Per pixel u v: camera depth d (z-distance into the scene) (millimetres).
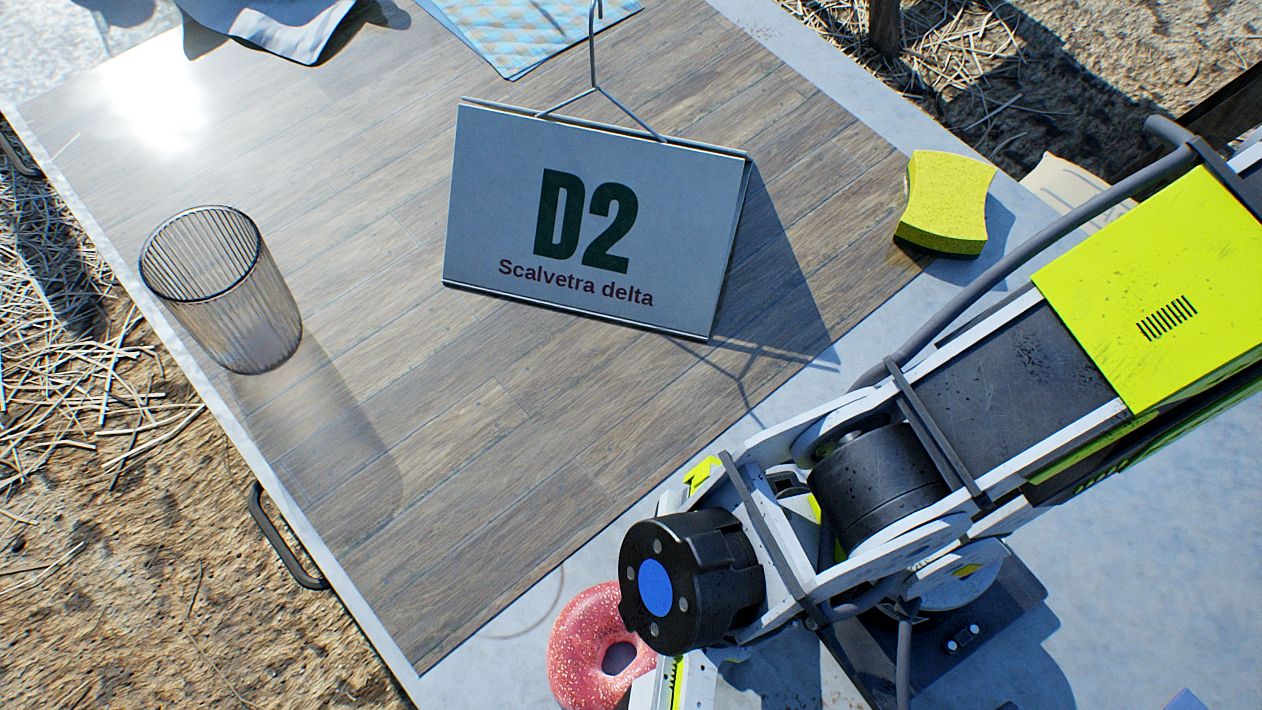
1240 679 607
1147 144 1901
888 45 1992
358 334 735
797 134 835
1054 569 643
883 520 392
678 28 902
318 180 811
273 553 1489
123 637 1426
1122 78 1991
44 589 1464
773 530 414
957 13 2092
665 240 708
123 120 846
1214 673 609
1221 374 351
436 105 854
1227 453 684
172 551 1492
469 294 753
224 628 1432
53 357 1667
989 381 389
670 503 593
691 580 402
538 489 671
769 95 858
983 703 600
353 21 908
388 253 773
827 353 727
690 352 726
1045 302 383
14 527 1513
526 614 629
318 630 1429
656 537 421
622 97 858
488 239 735
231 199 801
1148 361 356
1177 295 355
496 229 731
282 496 671
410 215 792
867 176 811
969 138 1911
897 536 390
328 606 1447
